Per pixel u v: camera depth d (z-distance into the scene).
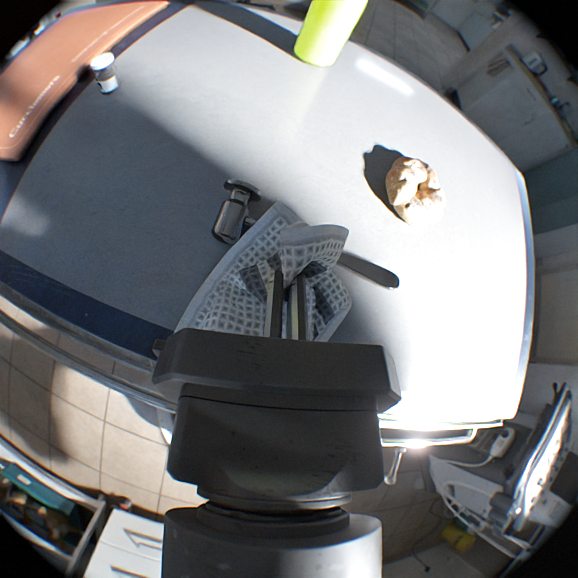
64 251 0.167
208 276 0.198
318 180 0.236
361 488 0.067
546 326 1.528
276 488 0.063
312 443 0.078
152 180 0.195
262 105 0.231
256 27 0.248
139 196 0.191
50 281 0.163
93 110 0.180
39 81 0.141
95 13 0.162
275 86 0.239
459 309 0.271
